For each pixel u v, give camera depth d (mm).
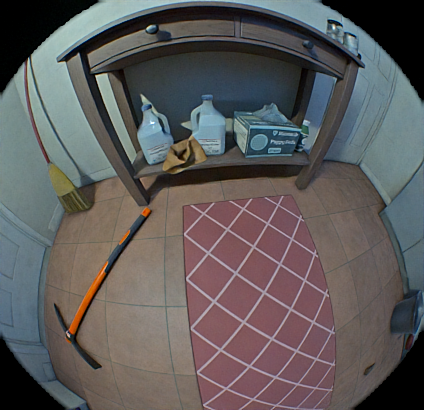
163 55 290
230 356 333
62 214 709
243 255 548
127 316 417
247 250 559
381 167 637
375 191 744
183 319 424
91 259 547
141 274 519
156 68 383
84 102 223
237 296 462
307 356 278
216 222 637
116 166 471
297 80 436
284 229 601
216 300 458
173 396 218
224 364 315
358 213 626
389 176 557
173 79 452
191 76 452
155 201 728
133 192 615
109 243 598
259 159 581
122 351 323
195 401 207
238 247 568
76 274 495
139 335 377
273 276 492
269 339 356
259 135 494
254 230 607
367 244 503
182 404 191
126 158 491
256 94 547
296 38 121
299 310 402
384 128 430
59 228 656
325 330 325
